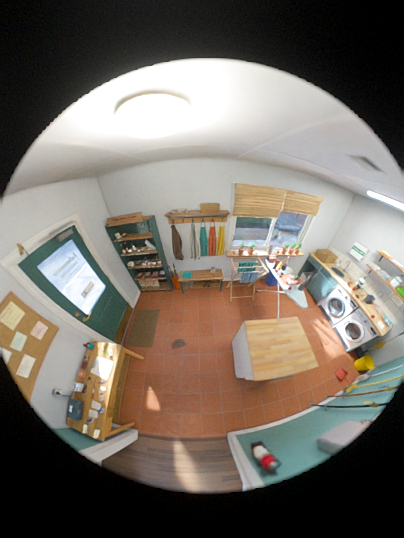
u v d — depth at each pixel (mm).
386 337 1006
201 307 2538
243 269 2327
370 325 1150
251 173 1491
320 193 1620
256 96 185
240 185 1566
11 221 335
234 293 2821
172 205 1783
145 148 715
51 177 505
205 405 1260
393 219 865
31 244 561
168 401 1278
